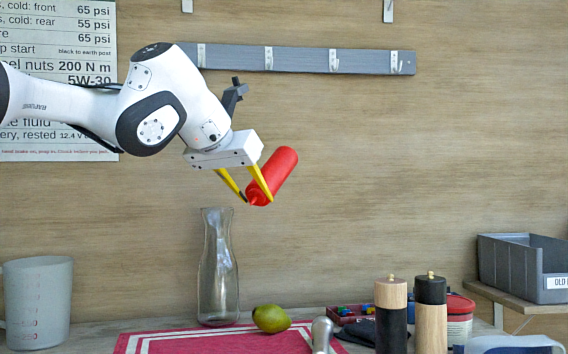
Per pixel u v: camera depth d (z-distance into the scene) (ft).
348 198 4.474
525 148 4.780
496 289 4.387
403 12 4.534
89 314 4.090
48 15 3.983
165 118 2.674
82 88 2.844
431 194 4.618
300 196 4.392
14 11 3.939
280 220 4.363
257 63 4.241
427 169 4.606
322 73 4.408
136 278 4.150
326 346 3.189
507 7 4.718
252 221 4.318
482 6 4.672
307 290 4.419
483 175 4.708
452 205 4.657
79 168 4.054
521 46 4.752
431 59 4.592
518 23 4.741
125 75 4.105
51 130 4.001
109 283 4.113
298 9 4.358
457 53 4.637
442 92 4.618
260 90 4.310
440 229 4.640
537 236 4.643
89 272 4.083
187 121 2.837
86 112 2.855
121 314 4.135
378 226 4.530
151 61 2.628
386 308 3.058
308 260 4.416
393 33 4.521
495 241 4.395
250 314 4.217
